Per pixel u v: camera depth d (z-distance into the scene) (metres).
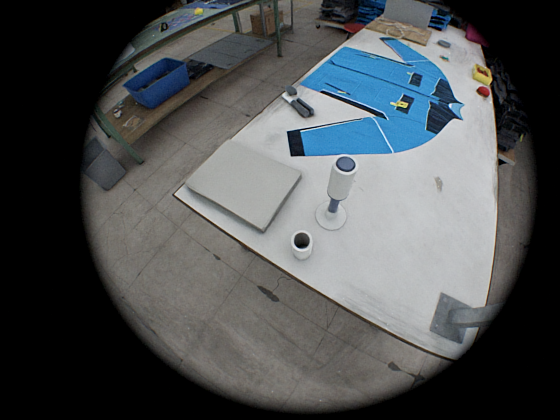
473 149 0.746
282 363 0.900
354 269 0.505
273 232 0.553
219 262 1.160
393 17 1.495
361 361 0.907
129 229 1.240
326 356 0.921
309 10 3.715
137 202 1.353
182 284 1.082
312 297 1.075
